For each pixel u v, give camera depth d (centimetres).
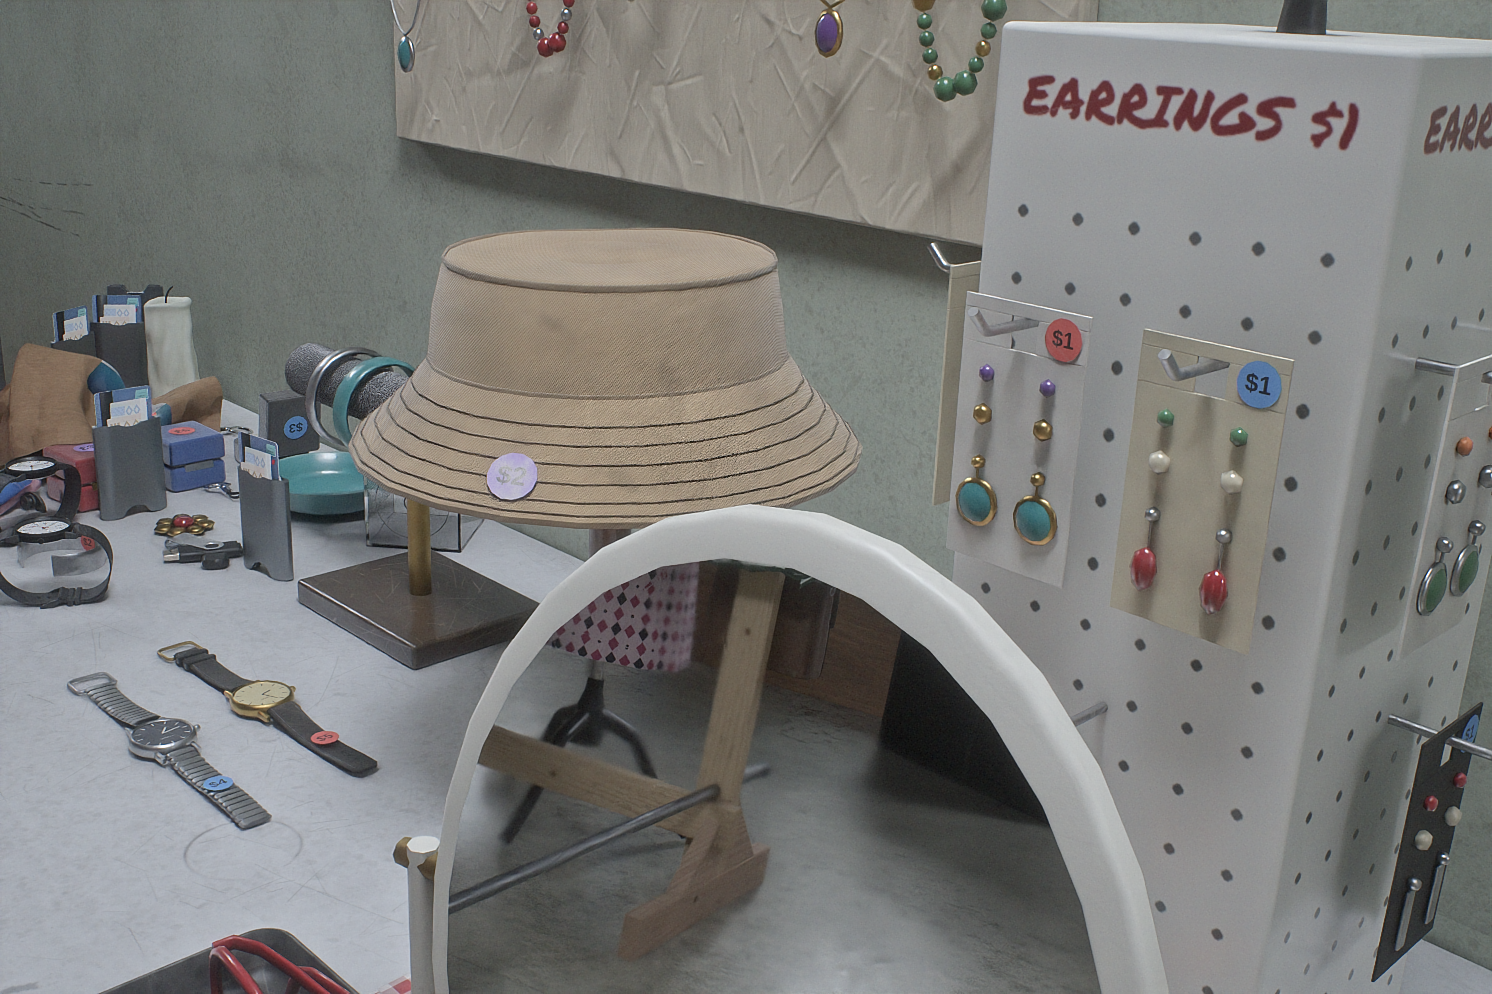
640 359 72.0
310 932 74.1
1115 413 54.6
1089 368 55.0
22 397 131.3
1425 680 59.2
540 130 112.5
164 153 160.0
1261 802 53.5
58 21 172.2
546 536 124.9
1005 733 31.0
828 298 97.9
